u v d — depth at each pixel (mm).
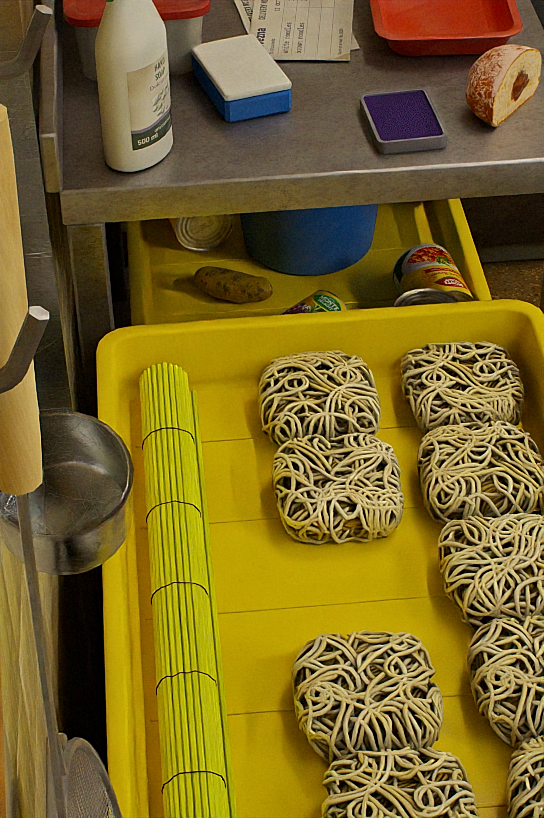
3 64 495
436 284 2112
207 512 1580
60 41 1812
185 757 1321
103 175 1660
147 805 1335
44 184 1780
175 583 1462
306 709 1356
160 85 1630
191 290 2245
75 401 2076
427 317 1699
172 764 1321
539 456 1572
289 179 1653
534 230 2867
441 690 1417
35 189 669
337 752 1340
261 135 1709
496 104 1693
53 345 733
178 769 1315
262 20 1883
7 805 993
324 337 1703
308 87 1779
